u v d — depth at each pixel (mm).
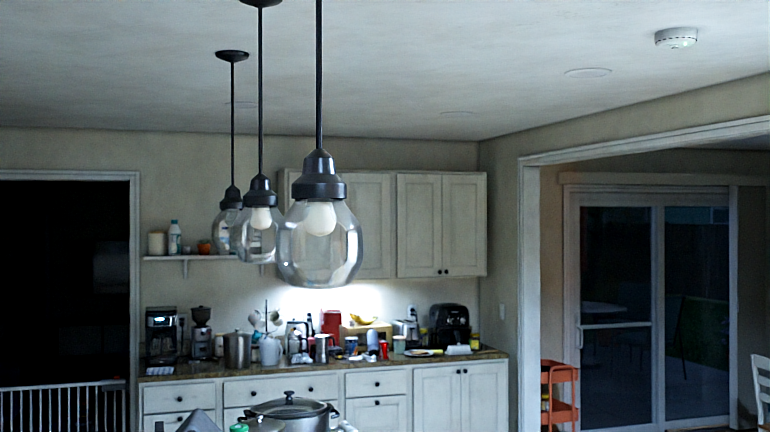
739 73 3020
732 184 6204
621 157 6044
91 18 2164
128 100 3668
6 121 4447
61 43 2472
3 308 9017
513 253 5109
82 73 2983
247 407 4470
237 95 3528
